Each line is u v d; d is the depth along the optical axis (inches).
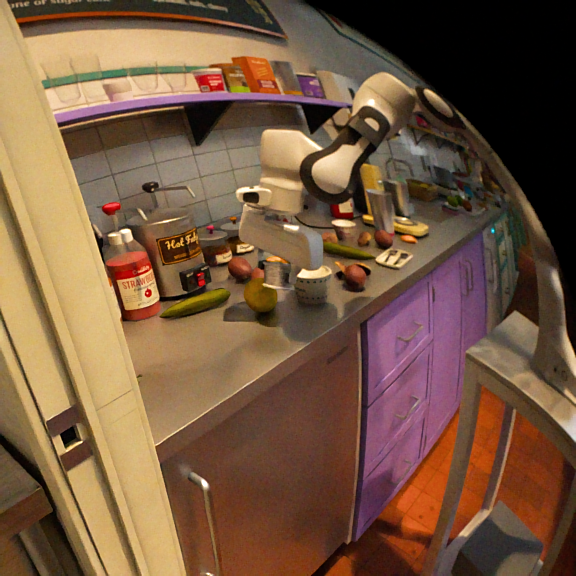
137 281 41.51
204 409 30.82
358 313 36.02
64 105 39.17
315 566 52.17
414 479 63.95
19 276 20.27
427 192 69.30
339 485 47.29
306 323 36.02
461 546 43.36
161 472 30.03
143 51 39.15
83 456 26.07
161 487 30.48
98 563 30.34
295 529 45.33
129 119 43.31
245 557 42.10
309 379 36.91
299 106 52.72
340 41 48.40
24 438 30.53
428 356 50.17
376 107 19.22
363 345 40.14
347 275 38.05
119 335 24.45
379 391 44.11
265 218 32.57
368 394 42.86
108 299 23.25
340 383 39.87
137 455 28.09
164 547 32.74
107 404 25.60
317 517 47.13
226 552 40.02
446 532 38.30
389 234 47.68
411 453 57.45
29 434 25.36
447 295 49.22
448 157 86.61
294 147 26.12
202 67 42.91
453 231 49.74
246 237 34.90
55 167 18.67
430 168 76.32
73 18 32.95
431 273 43.85
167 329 40.99
